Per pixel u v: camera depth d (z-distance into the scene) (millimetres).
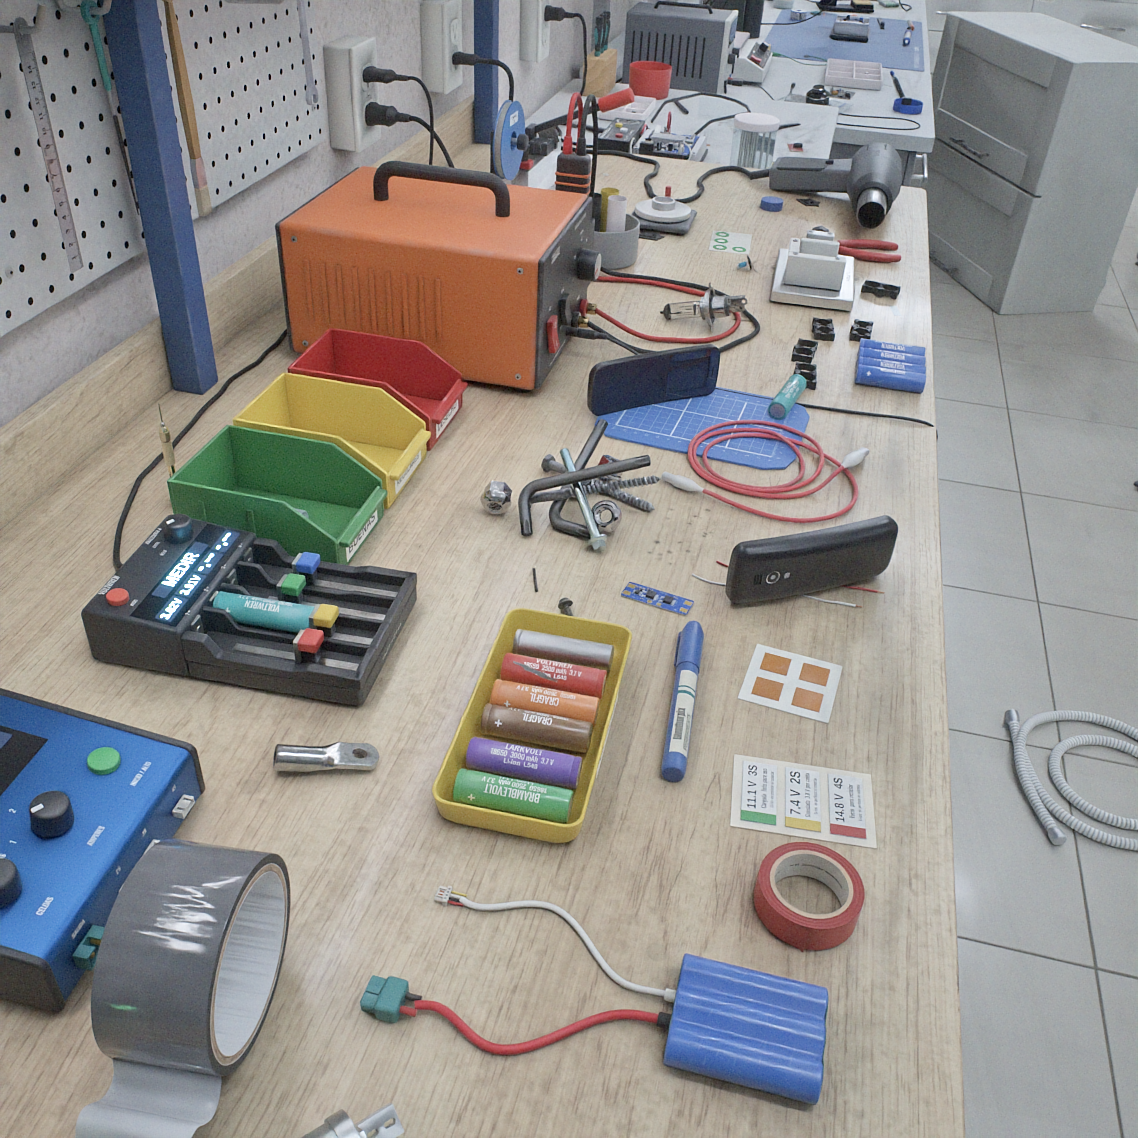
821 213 1474
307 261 975
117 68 822
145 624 660
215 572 706
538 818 603
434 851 584
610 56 2129
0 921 488
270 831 590
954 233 3754
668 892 570
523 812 594
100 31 831
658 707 682
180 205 892
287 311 1016
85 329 913
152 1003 431
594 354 1088
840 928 538
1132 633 2225
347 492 832
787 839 602
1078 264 3483
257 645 683
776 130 1720
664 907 562
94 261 874
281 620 683
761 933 553
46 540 794
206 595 688
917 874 587
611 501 824
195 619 674
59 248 831
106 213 877
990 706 2027
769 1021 494
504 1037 501
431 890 564
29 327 846
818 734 670
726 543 831
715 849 594
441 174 992
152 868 456
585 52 1960
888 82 2593
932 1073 497
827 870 572
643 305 1193
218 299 1037
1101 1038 1496
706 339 1118
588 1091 482
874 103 2417
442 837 592
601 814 610
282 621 683
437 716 667
